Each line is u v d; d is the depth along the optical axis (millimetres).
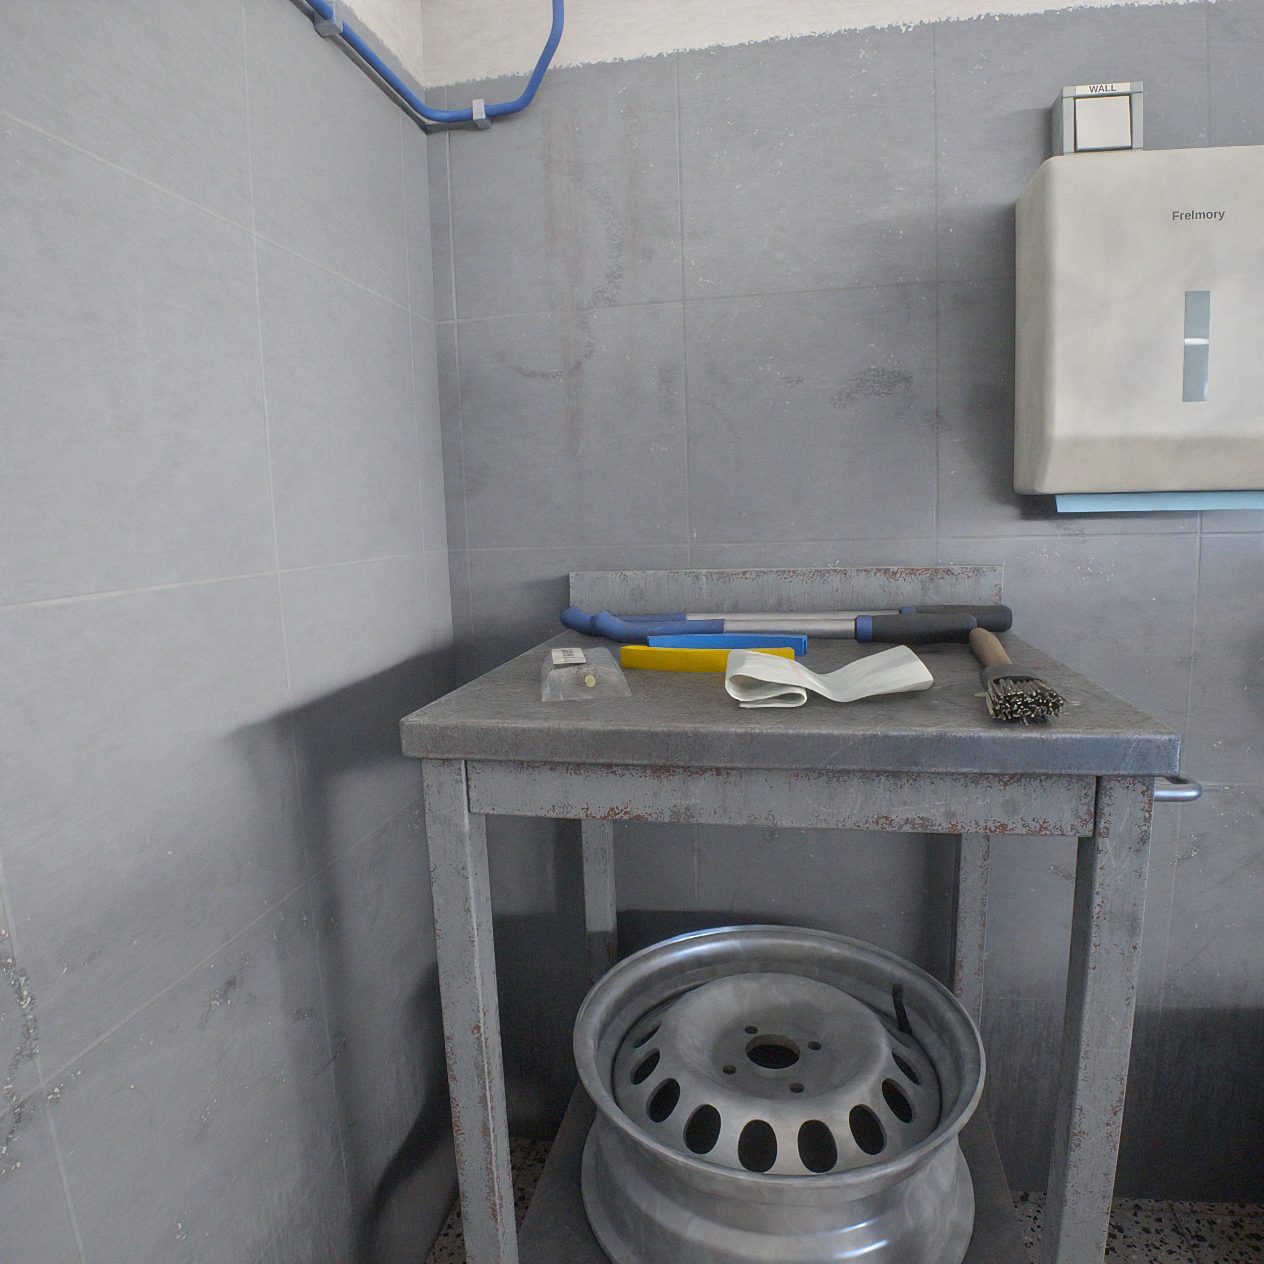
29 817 476
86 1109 506
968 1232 731
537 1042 1167
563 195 989
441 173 1015
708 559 1018
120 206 541
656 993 956
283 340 730
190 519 616
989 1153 839
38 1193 466
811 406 968
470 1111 627
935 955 1032
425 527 1020
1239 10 815
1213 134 840
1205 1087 986
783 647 778
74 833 508
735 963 1007
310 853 770
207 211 627
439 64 995
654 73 947
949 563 962
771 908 1067
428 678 1027
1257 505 814
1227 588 904
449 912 604
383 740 912
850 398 958
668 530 1023
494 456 1054
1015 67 870
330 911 801
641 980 949
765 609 971
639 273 985
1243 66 823
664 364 995
